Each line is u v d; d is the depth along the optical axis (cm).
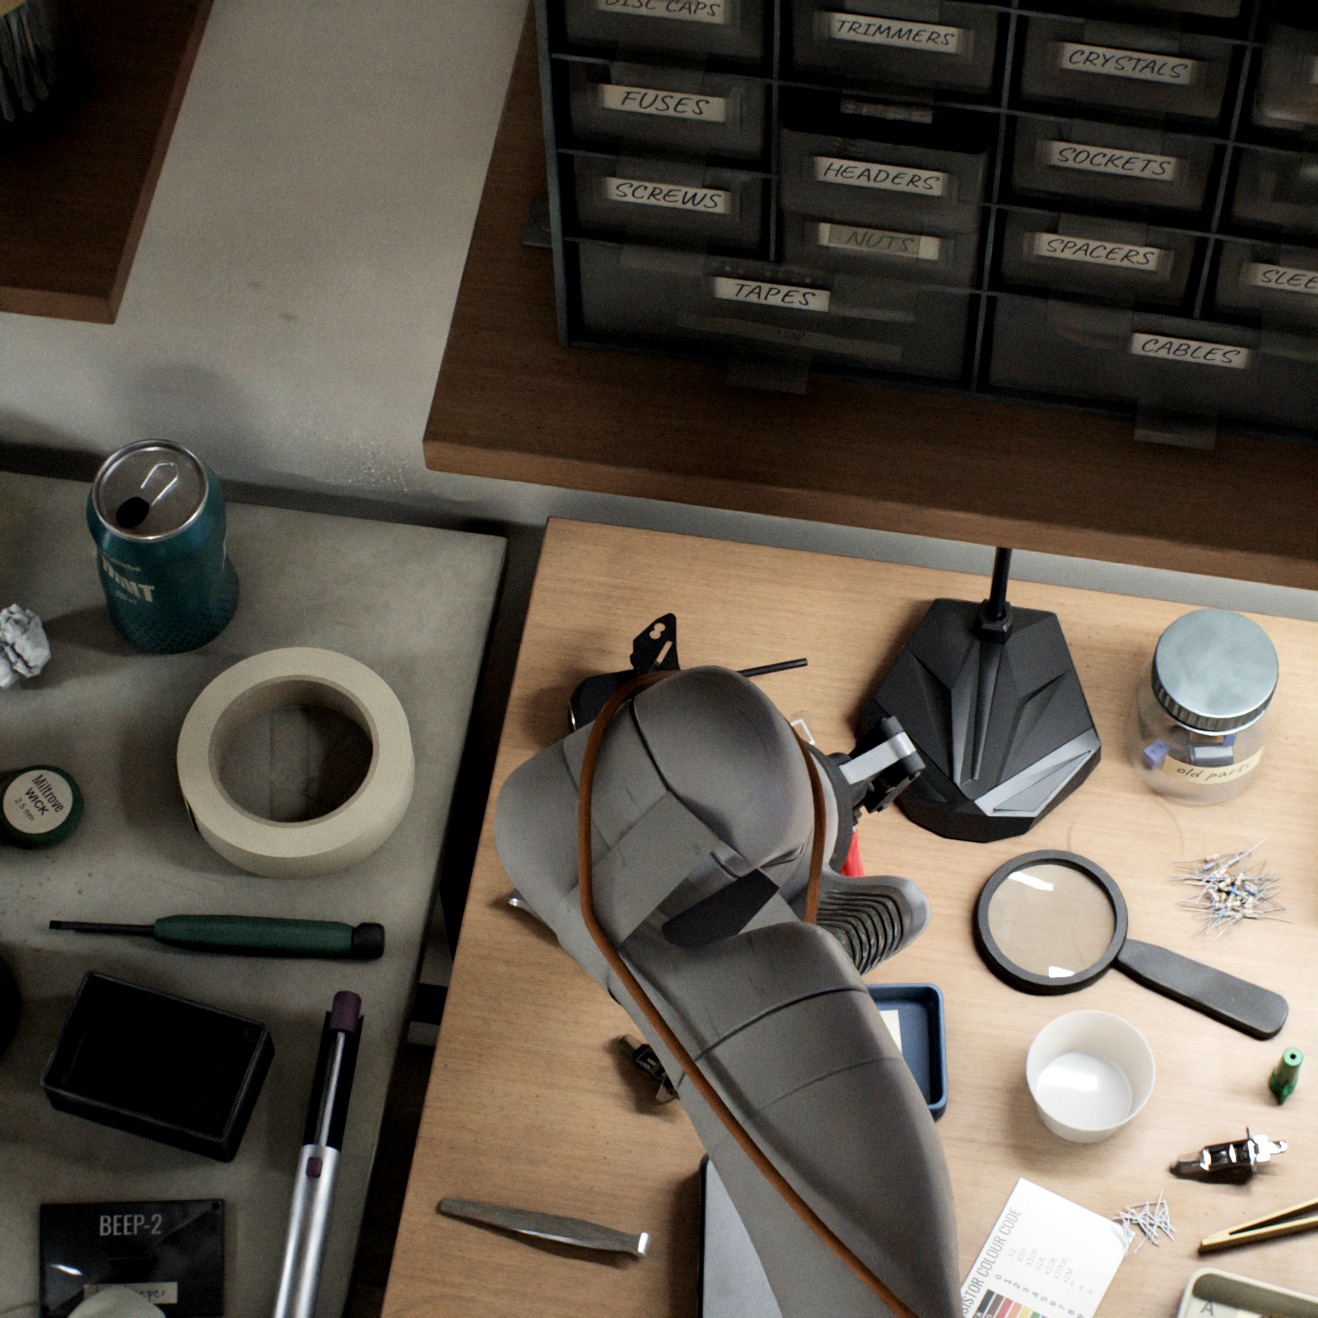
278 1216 154.6
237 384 167.4
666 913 113.3
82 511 172.5
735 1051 107.6
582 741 113.0
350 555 171.0
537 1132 154.3
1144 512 122.7
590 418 124.9
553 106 113.7
